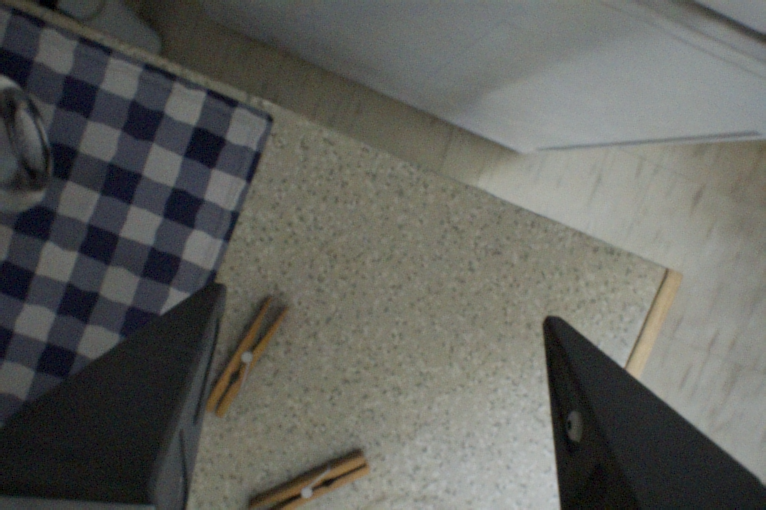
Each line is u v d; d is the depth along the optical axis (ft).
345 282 1.251
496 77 2.508
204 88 1.178
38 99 1.152
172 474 0.365
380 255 1.252
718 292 4.517
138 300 1.212
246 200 1.213
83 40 1.147
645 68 1.762
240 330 1.241
